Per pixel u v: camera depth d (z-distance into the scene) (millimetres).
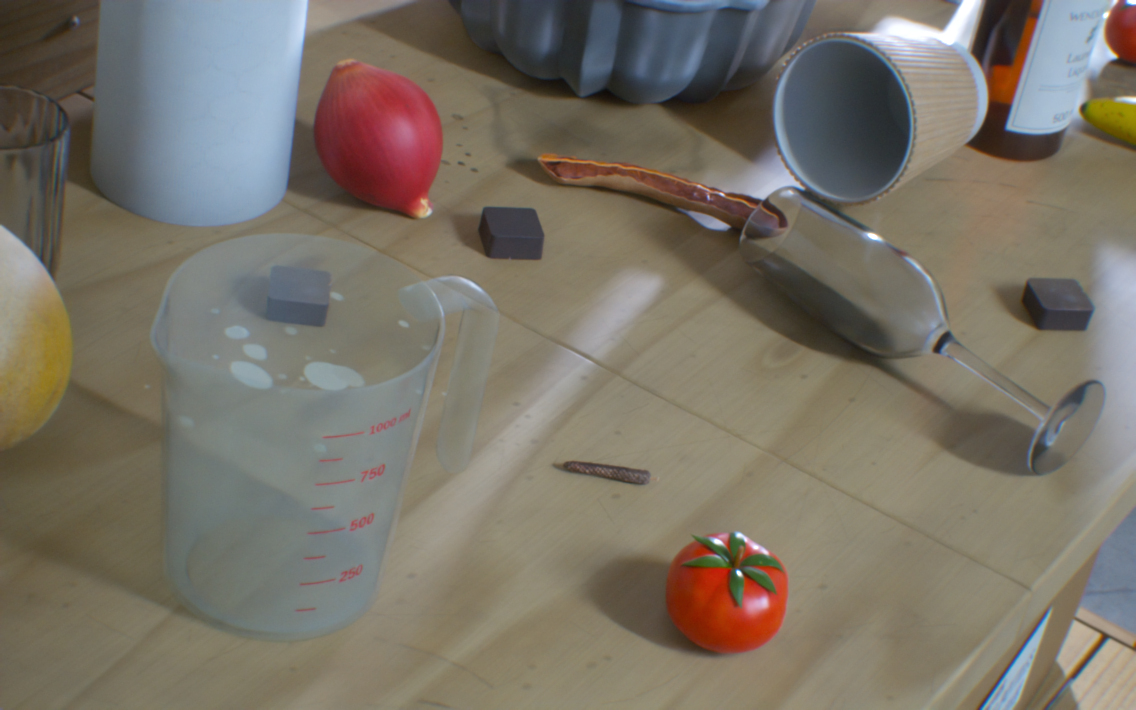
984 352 1380
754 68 1545
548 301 1350
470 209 1416
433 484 1201
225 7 1279
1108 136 1622
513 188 1443
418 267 1358
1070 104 1561
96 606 1090
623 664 1115
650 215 1443
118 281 1299
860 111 1550
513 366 1294
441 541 1166
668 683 1110
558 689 1095
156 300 1290
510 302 1343
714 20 1494
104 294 1287
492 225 1376
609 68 1509
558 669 1106
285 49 1320
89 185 1371
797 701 1114
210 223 1356
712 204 1438
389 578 1138
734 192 1450
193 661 1071
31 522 1129
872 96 1557
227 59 1298
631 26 1483
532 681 1096
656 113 1546
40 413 1124
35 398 1114
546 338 1321
